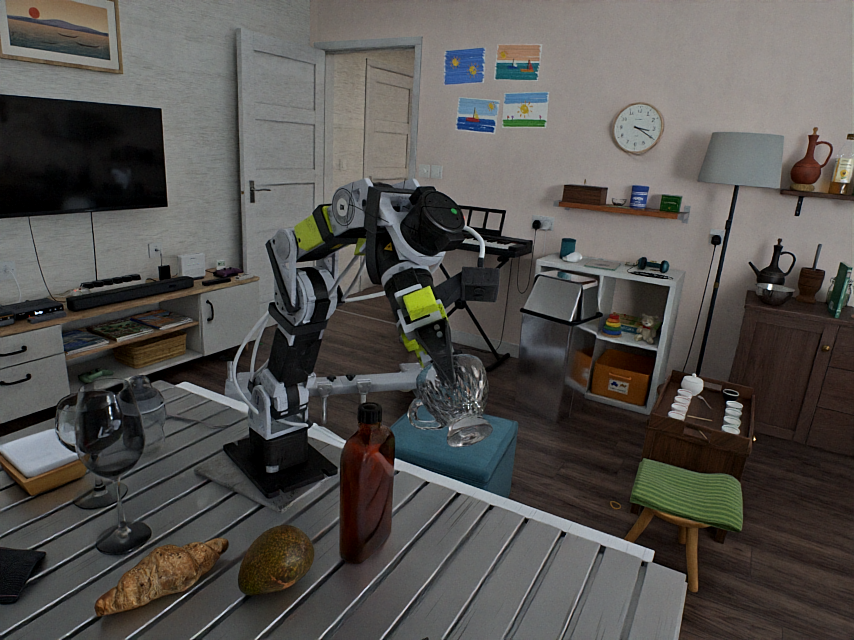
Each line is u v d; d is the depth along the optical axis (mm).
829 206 2795
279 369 838
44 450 914
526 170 3570
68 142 2797
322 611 664
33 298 2900
